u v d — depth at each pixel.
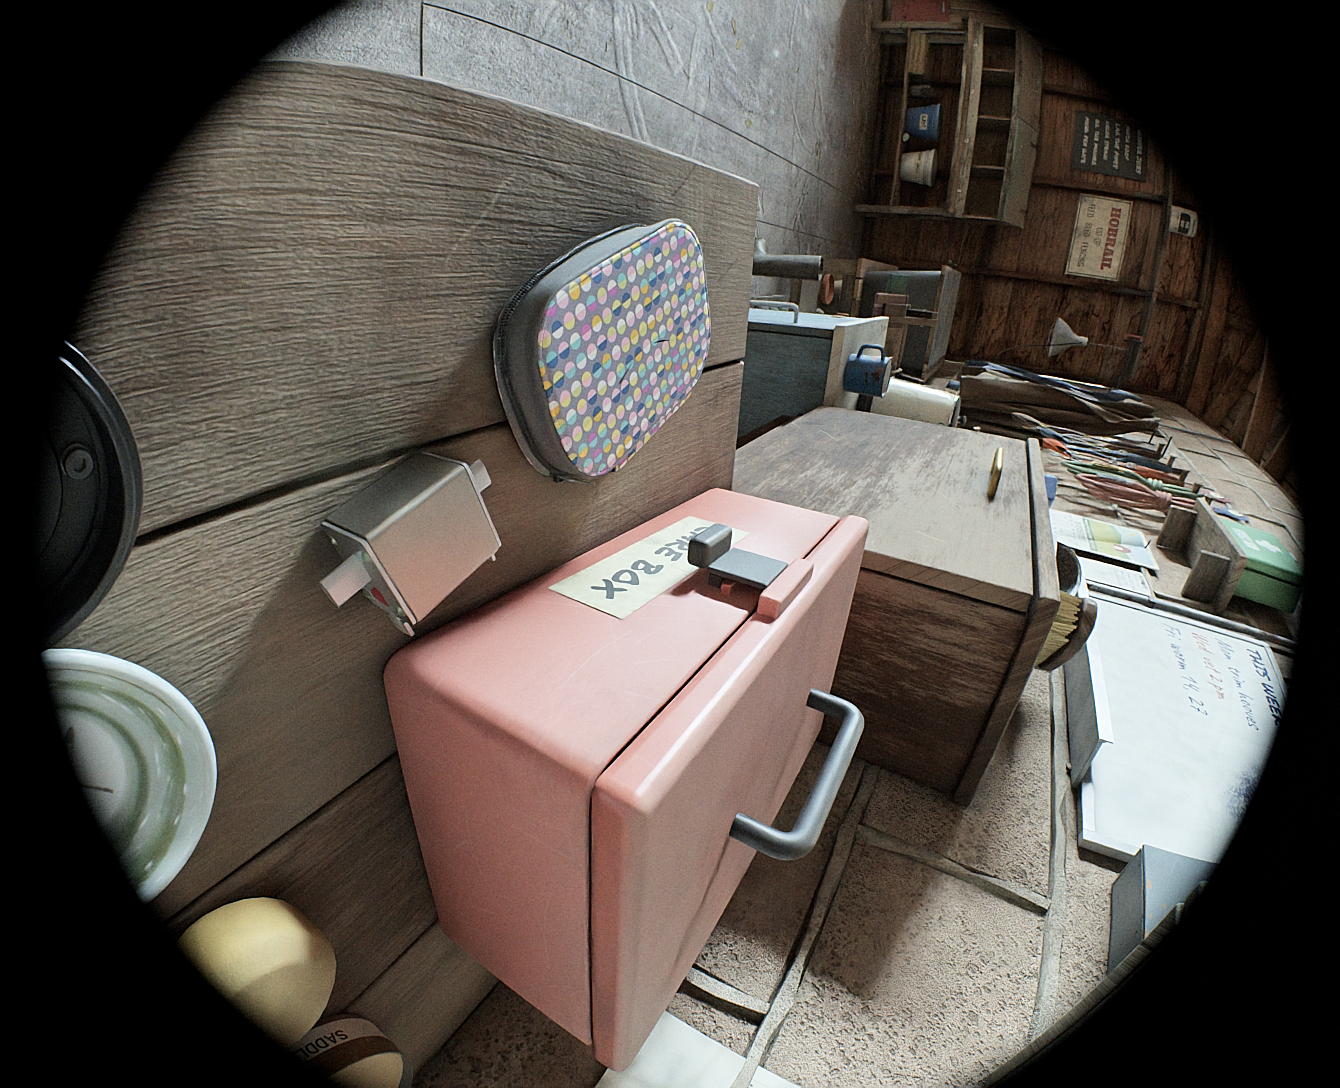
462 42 0.988
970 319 3.660
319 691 0.209
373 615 0.223
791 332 1.097
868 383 1.090
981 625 0.486
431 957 0.312
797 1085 0.337
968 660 0.505
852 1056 0.353
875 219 3.797
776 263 2.165
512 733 0.197
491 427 0.258
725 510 0.428
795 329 1.090
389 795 0.255
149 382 0.134
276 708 0.194
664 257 0.283
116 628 0.140
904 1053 0.352
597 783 0.177
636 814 0.168
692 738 0.197
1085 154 2.960
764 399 1.179
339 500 0.198
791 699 0.332
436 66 0.964
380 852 0.257
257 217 0.146
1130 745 0.612
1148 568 1.069
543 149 0.230
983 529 0.573
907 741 0.573
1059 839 0.510
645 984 0.228
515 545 0.288
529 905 0.229
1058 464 1.706
